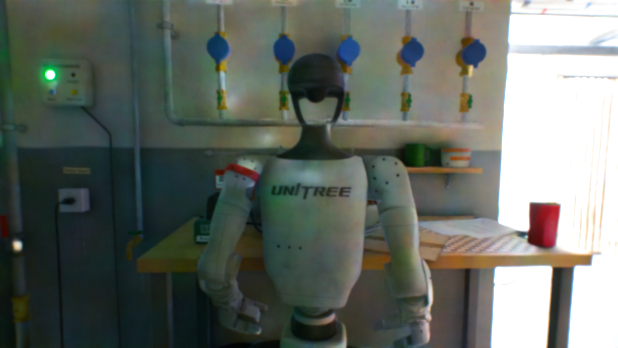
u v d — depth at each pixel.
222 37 1.198
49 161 1.357
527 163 3.848
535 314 2.516
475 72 1.415
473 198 1.464
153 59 1.345
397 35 1.384
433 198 1.454
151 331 1.443
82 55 1.328
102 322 1.429
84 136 1.356
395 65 1.394
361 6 1.365
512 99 3.773
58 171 1.362
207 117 1.375
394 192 0.638
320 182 0.646
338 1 1.254
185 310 1.443
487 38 1.404
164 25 1.230
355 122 1.302
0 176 1.353
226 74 1.363
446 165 1.362
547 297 2.812
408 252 0.595
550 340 0.984
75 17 1.313
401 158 1.432
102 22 1.322
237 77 1.366
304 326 0.706
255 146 1.396
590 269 3.492
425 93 1.411
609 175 3.725
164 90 1.257
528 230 1.003
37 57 1.319
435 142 1.433
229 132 1.385
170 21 1.335
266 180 0.670
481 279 1.499
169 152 1.380
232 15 1.344
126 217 1.394
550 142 3.842
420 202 1.453
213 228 0.664
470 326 1.429
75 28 1.317
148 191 1.390
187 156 1.386
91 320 1.426
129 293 1.424
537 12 2.305
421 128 1.424
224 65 1.260
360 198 0.648
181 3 1.331
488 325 1.522
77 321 1.424
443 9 1.384
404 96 1.306
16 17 1.302
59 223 1.381
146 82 1.351
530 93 3.776
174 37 1.335
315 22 1.362
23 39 1.310
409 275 0.584
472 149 1.445
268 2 1.346
